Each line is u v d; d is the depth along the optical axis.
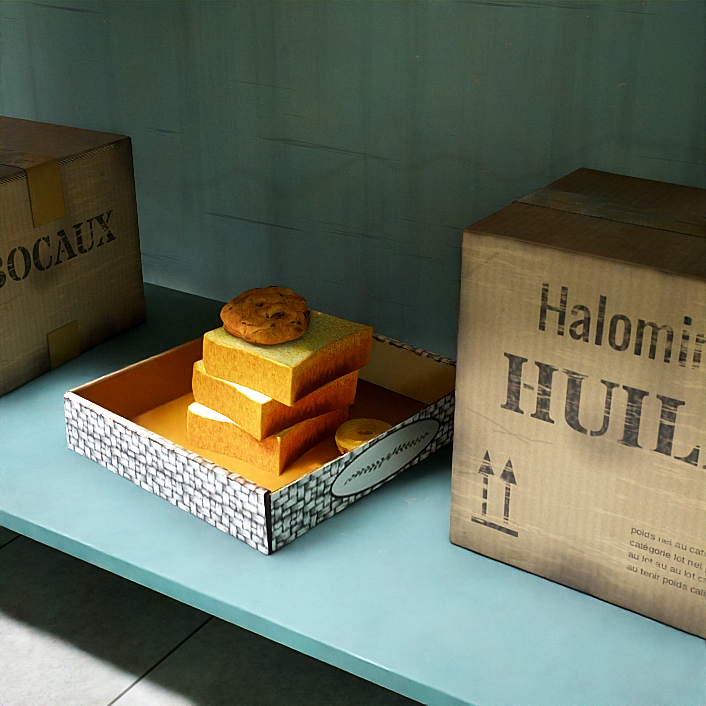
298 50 1.344
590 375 0.847
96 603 1.265
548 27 1.171
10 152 1.259
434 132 1.286
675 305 0.790
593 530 0.896
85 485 1.076
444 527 1.012
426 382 1.213
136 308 1.411
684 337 0.794
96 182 1.300
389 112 1.308
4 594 1.279
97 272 1.333
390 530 1.008
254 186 1.453
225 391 1.099
